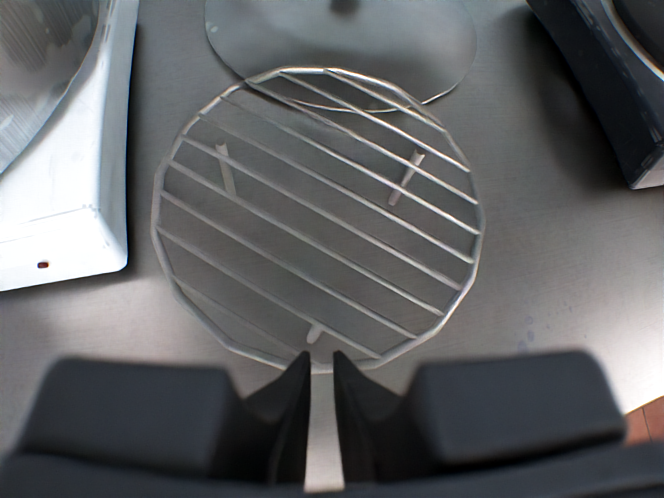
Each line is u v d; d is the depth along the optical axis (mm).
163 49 317
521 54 361
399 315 266
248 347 182
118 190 238
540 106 340
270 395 91
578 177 319
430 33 330
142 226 267
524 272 285
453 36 338
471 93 333
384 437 53
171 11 334
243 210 278
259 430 50
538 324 273
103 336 241
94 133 208
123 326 245
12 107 159
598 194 317
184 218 272
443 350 261
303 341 255
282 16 317
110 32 235
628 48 289
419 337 191
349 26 318
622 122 294
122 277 255
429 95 316
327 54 308
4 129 161
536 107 338
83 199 194
